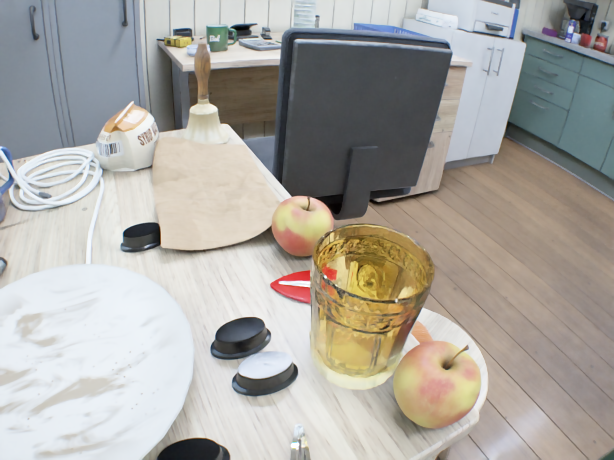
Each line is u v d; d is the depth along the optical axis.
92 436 0.217
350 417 0.260
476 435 0.963
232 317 0.331
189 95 1.526
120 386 0.257
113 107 1.266
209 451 0.214
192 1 1.571
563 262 1.658
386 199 1.930
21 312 0.291
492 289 1.483
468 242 1.742
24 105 1.102
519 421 0.992
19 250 0.372
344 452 0.238
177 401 0.240
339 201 1.116
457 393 0.223
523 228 1.879
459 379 0.228
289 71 0.811
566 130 2.469
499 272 1.574
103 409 0.239
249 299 0.350
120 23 1.123
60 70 1.107
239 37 1.545
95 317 0.307
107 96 1.235
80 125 1.240
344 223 1.798
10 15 0.936
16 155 1.170
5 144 1.130
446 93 1.734
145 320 0.303
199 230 0.420
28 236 0.393
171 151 0.535
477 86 2.055
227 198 0.483
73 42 1.081
